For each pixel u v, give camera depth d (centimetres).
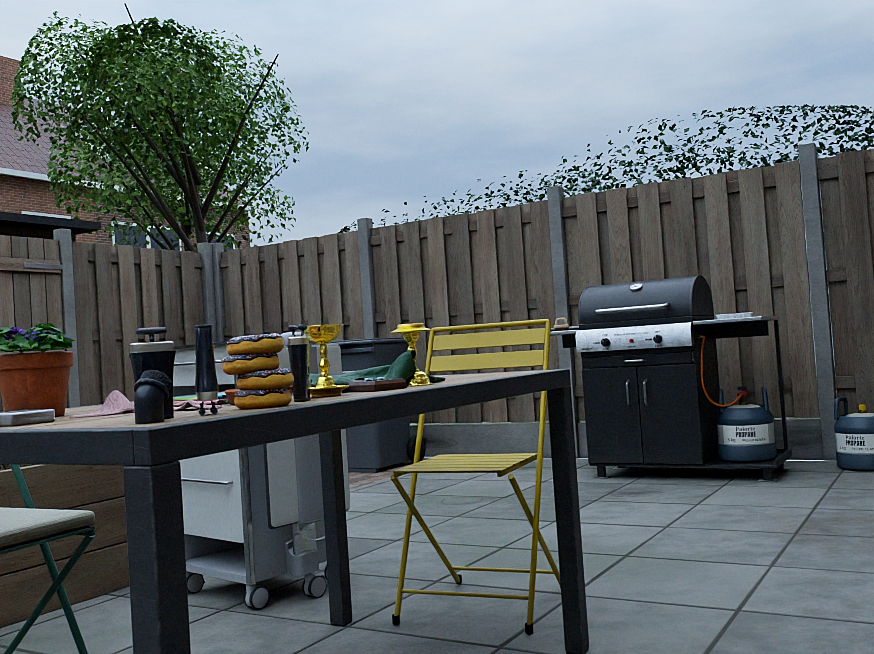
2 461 117.6
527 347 608.1
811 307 510.9
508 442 617.0
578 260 591.7
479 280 631.6
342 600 256.1
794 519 358.5
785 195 519.6
